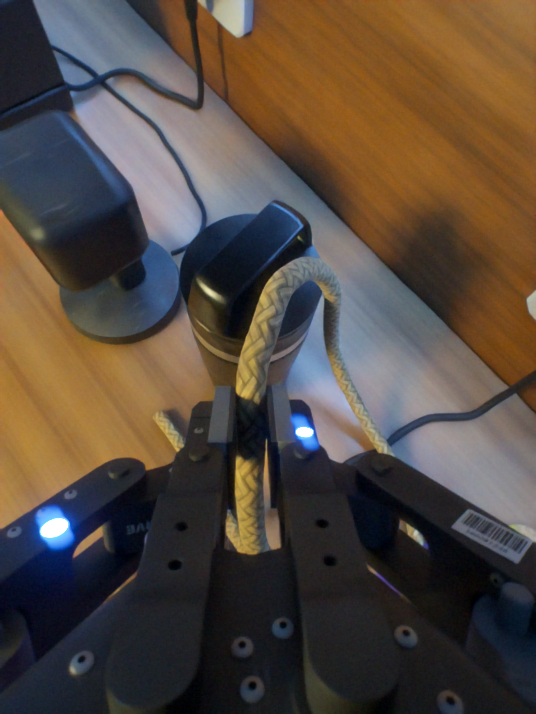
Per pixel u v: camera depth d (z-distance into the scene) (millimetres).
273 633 76
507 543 92
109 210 262
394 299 417
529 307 313
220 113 482
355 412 351
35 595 91
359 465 116
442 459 370
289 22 350
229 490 132
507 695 68
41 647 95
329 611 70
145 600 73
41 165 260
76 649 74
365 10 293
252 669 71
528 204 282
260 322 158
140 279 380
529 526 356
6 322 392
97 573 110
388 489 107
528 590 83
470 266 350
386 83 312
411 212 366
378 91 321
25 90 426
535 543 93
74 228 255
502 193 291
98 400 373
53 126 270
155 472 121
